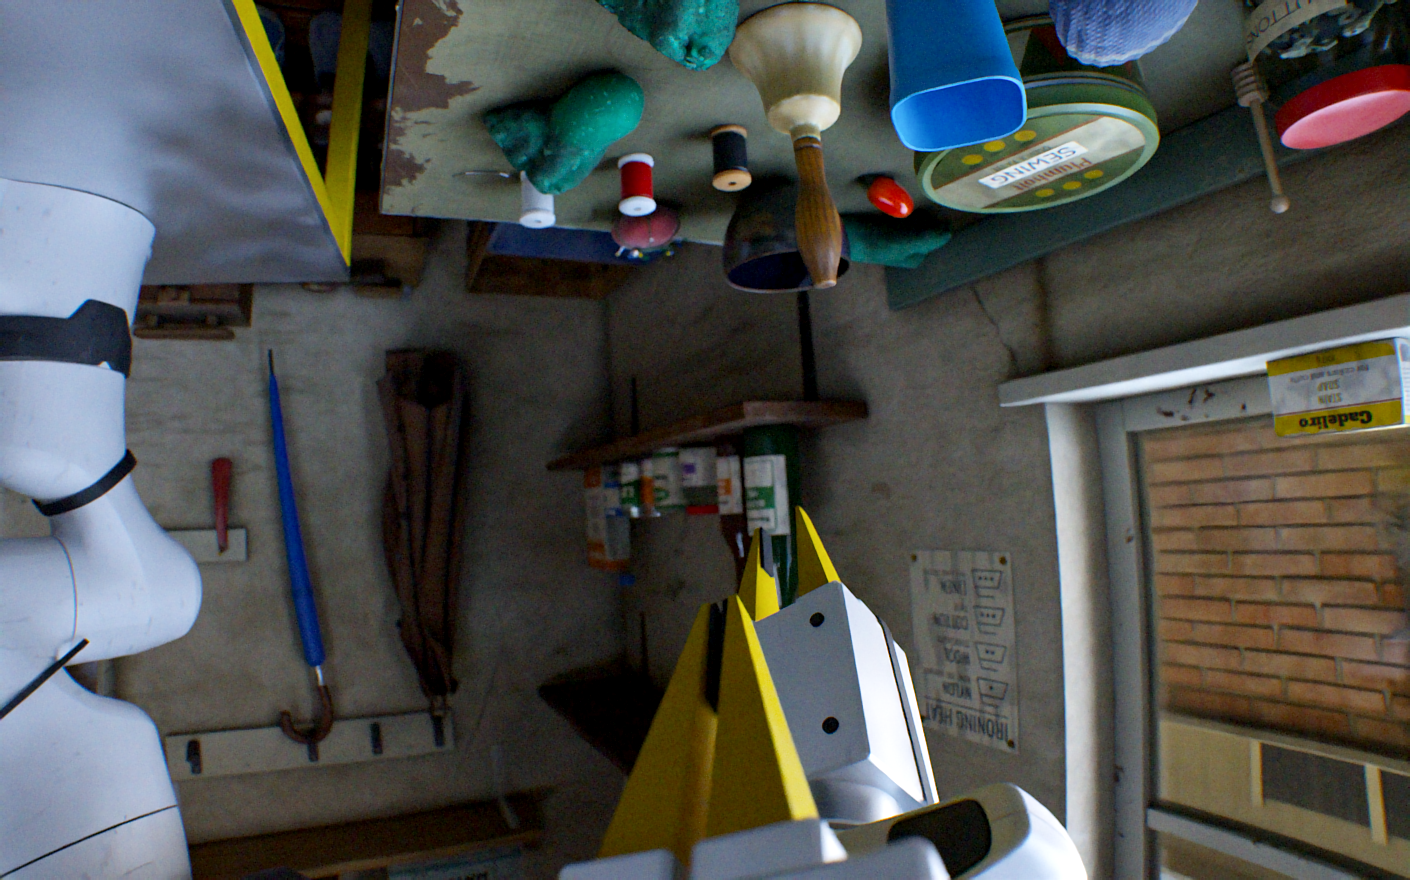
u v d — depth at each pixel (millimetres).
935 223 686
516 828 1431
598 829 1693
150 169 459
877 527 909
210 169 475
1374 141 404
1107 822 670
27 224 450
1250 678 1770
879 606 904
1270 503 1739
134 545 507
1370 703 1500
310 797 1404
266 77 406
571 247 1436
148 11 308
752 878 83
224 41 340
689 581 1427
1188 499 1967
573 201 622
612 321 1832
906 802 236
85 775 410
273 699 1401
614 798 1723
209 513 1390
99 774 416
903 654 308
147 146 429
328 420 1533
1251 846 551
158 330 1213
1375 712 1490
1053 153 425
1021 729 691
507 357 1744
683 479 1117
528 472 1735
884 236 676
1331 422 440
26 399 449
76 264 476
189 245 604
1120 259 591
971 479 764
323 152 1511
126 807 419
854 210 682
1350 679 1540
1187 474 1970
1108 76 370
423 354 1582
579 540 1772
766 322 1151
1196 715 1894
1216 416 597
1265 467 1755
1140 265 574
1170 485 2024
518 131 447
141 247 538
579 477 1792
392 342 1619
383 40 1400
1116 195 567
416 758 1524
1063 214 619
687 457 1111
